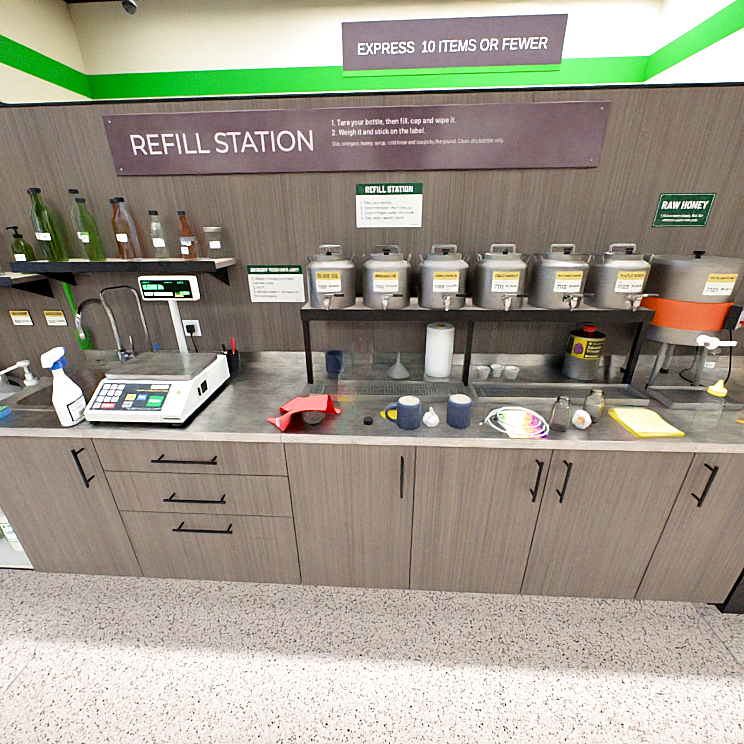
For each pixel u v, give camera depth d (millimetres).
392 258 1374
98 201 1567
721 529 1294
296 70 5009
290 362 1809
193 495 1370
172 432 1228
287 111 1382
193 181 1515
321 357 1788
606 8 4575
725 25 3636
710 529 1297
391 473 1276
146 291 1436
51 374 1928
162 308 1745
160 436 1238
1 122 1466
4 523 1618
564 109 1331
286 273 1643
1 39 4032
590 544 1357
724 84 1285
